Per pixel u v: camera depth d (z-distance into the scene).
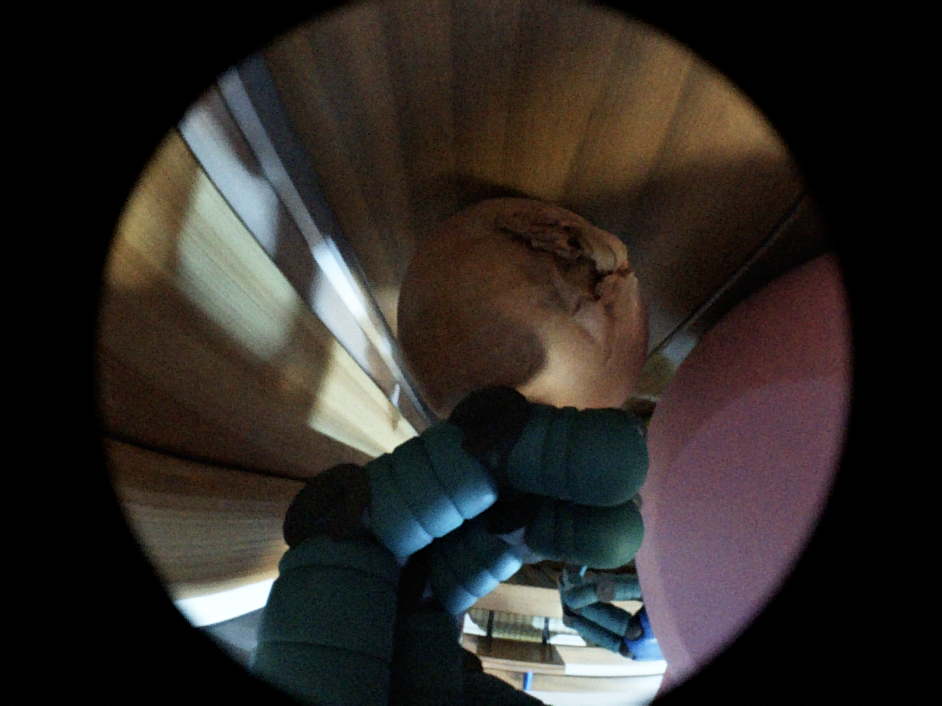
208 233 0.076
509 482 0.054
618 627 0.215
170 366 0.070
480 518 0.060
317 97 0.081
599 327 0.069
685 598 0.084
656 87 0.068
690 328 0.157
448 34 0.065
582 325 0.069
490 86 0.075
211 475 0.054
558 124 0.081
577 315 0.068
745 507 0.075
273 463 0.115
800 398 0.067
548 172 0.095
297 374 0.126
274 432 0.115
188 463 0.061
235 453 0.095
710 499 0.084
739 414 0.081
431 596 0.054
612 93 0.072
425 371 0.081
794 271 0.095
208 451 0.084
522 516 0.057
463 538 0.058
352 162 0.100
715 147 0.078
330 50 0.069
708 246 0.109
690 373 0.112
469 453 0.051
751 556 0.070
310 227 0.147
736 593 0.071
